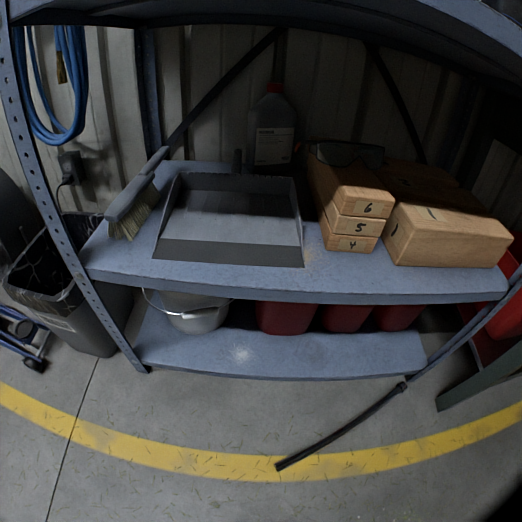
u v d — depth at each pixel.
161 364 0.599
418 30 0.250
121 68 0.536
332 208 0.395
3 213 0.619
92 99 0.591
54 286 0.637
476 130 0.498
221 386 0.649
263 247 0.409
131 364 0.679
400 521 0.299
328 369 0.597
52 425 0.483
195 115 0.606
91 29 0.461
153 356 0.614
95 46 0.493
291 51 0.493
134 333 0.764
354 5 0.248
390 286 0.354
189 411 0.586
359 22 0.353
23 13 0.134
